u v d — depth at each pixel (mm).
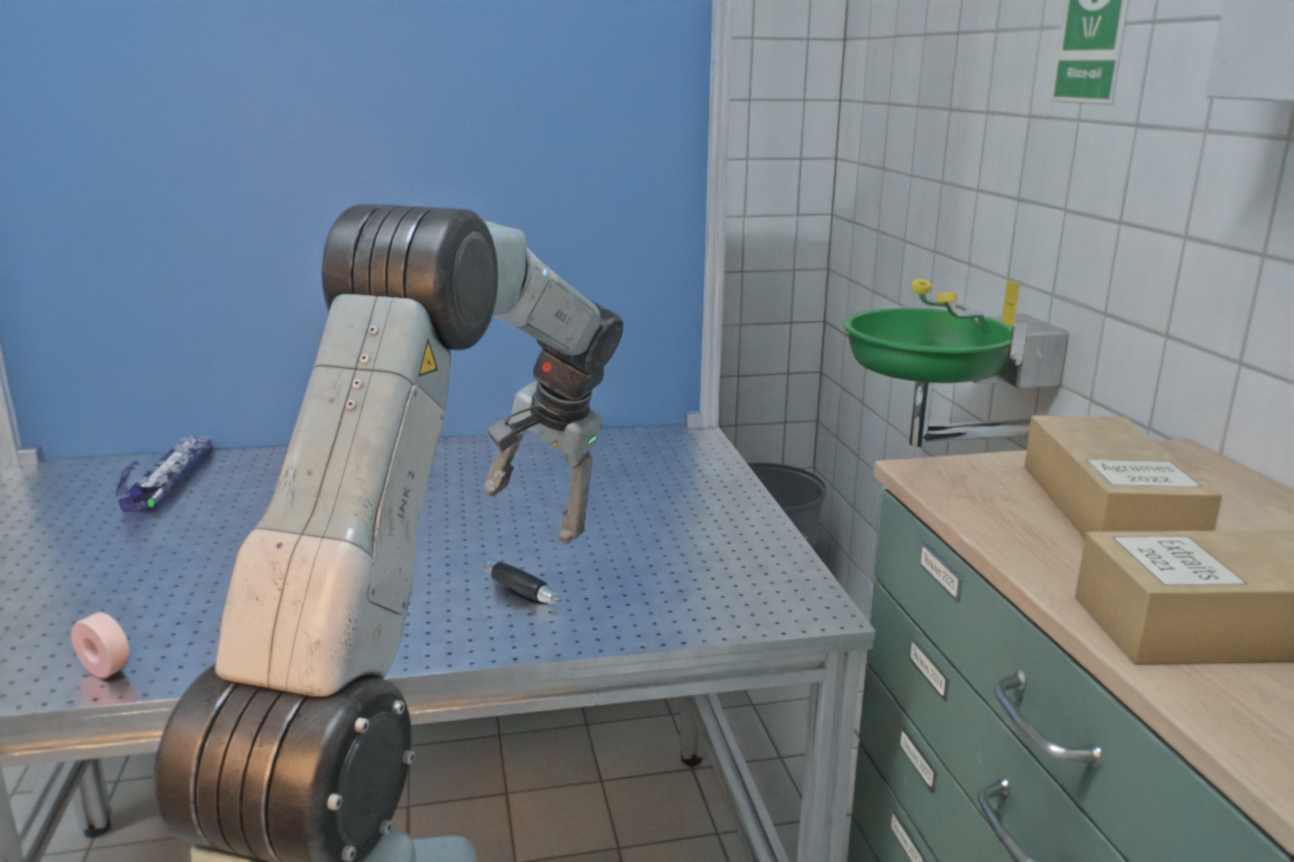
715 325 1906
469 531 1521
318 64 1653
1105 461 1201
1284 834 741
